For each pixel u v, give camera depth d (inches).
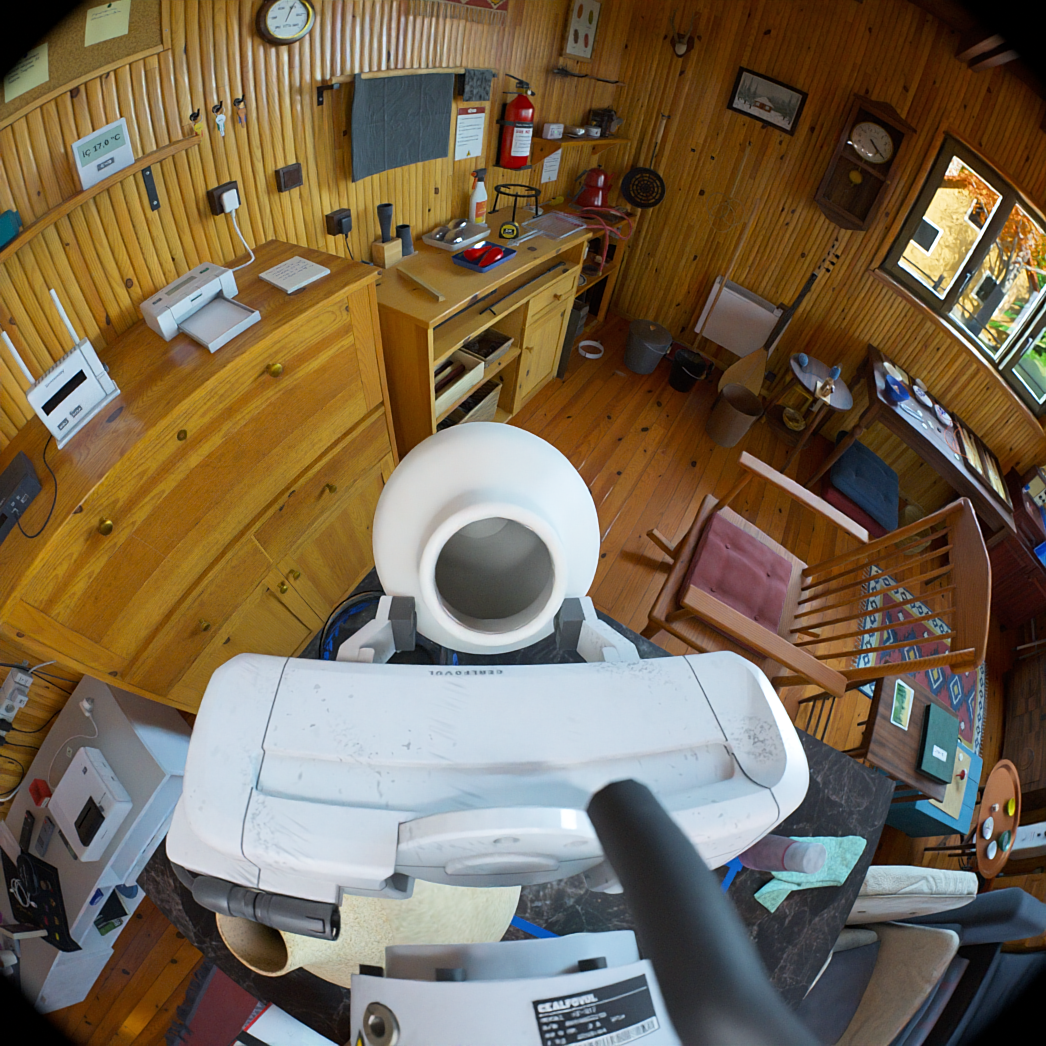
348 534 49.39
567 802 4.05
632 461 79.51
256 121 21.95
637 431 83.75
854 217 50.72
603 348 94.40
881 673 30.38
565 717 4.94
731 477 81.05
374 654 5.95
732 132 55.31
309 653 23.67
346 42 21.06
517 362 68.46
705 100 52.33
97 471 17.56
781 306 73.05
